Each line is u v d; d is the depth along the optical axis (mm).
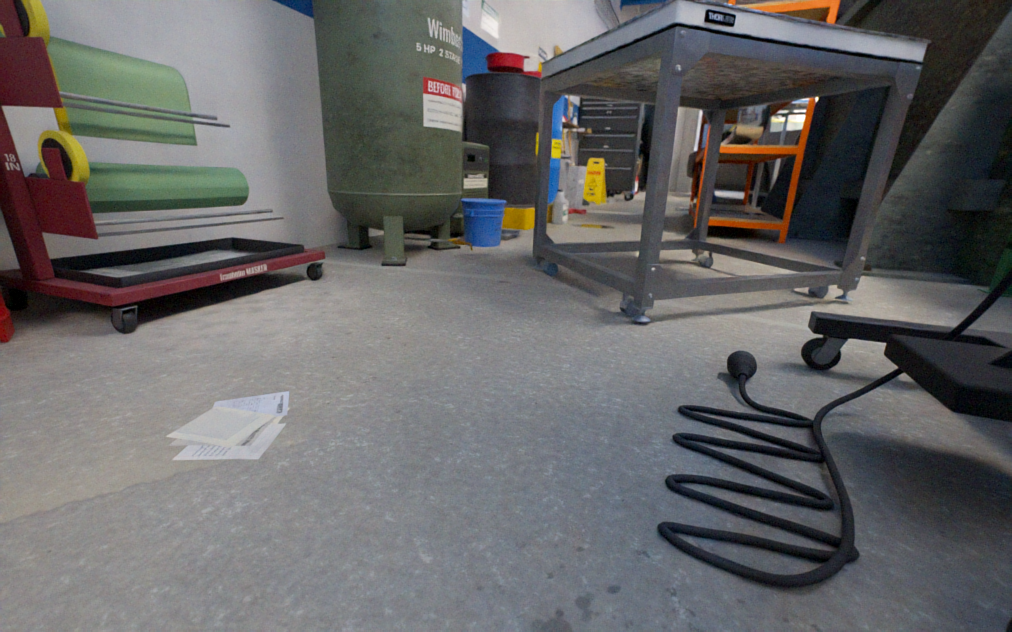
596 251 1936
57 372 860
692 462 652
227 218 1789
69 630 402
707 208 2090
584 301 1459
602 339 1128
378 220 1896
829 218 3273
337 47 1690
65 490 561
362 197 1825
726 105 1927
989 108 1856
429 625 406
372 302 1366
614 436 711
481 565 469
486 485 589
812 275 1434
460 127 1989
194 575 449
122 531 501
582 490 586
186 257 1467
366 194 1812
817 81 1579
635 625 413
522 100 3062
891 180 2500
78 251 1367
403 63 1694
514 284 1645
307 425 709
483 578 454
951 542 532
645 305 1221
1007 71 1817
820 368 986
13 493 557
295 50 1991
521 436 702
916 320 1384
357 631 399
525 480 602
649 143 20894
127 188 1156
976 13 2196
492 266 1940
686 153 12607
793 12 2825
